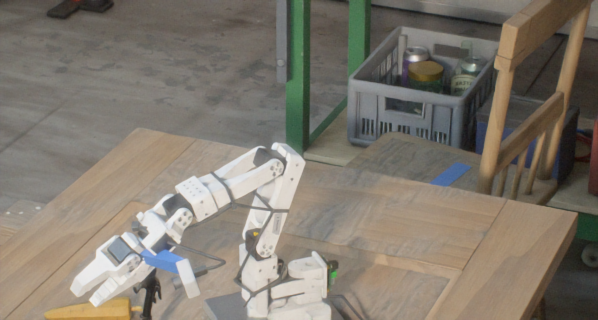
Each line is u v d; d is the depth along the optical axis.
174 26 5.093
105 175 2.597
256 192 2.138
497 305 2.254
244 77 4.745
